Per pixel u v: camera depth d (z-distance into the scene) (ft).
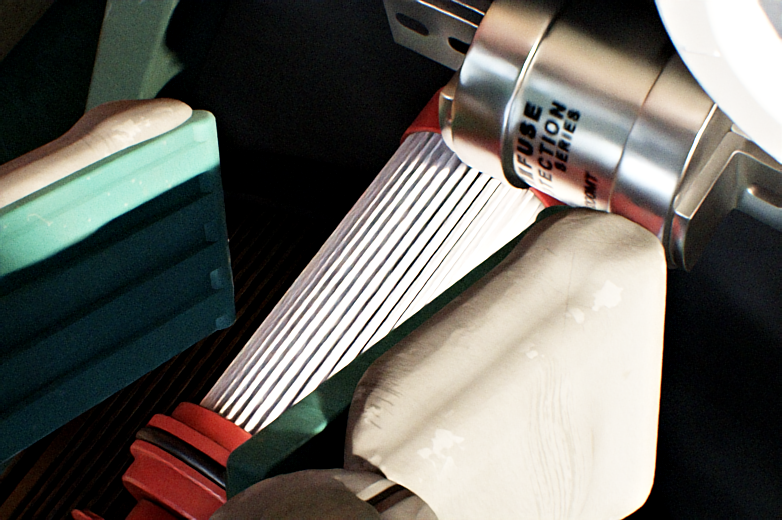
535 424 0.344
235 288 0.953
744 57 0.322
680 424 0.935
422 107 0.799
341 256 0.712
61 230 0.446
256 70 0.907
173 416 0.702
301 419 0.327
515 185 0.582
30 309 0.446
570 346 0.353
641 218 0.527
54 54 1.621
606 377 0.373
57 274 0.451
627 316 0.371
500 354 0.344
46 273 0.450
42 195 0.441
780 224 0.544
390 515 0.290
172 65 0.953
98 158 0.460
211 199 0.493
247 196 0.994
